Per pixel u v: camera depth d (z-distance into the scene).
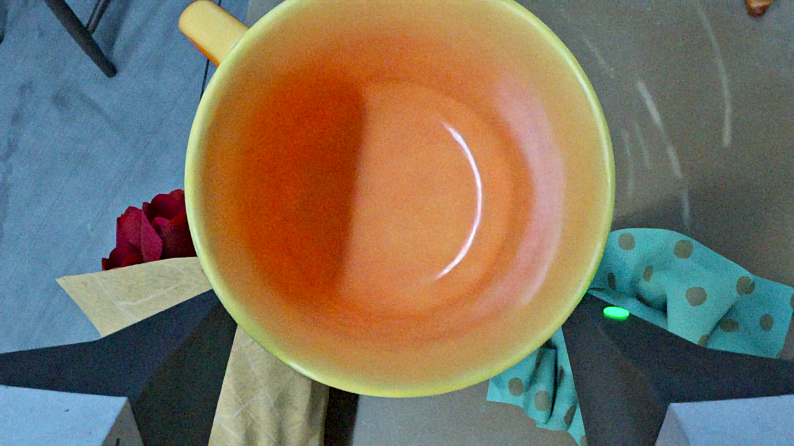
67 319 1.336
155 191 1.345
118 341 0.098
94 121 1.357
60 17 1.134
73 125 1.358
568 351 0.129
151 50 1.361
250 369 0.299
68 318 1.336
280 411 0.322
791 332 0.416
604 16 0.431
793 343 0.415
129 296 0.263
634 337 0.103
